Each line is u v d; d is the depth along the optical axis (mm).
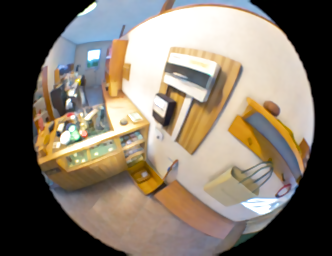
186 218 512
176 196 734
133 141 985
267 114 137
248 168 340
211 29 274
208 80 360
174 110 626
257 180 261
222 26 224
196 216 534
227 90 349
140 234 354
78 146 406
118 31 1497
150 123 954
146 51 695
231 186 329
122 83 1387
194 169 664
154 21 491
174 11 324
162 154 961
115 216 480
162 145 903
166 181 1156
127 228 380
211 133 489
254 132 292
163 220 663
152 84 755
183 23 353
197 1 282
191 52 404
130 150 1155
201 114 486
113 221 386
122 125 767
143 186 1054
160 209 815
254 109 179
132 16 750
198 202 693
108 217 404
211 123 456
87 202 397
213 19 225
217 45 305
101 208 472
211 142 501
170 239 358
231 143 409
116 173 985
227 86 343
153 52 634
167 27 443
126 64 1056
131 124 815
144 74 808
